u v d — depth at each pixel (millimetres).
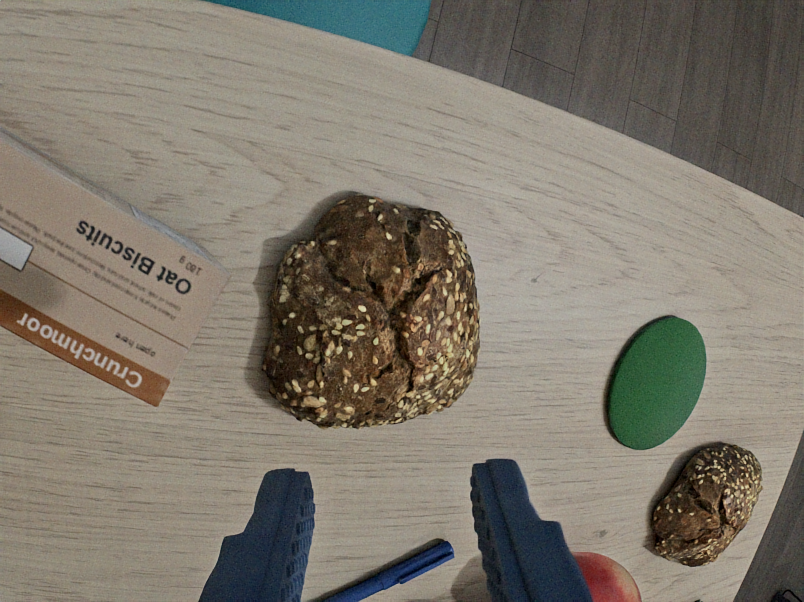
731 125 1452
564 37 1212
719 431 505
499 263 378
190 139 296
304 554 149
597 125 385
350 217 321
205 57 289
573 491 447
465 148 353
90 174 281
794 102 1546
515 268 383
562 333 408
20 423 290
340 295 311
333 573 383
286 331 325
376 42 614
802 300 519
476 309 343
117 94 277
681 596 550
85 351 240
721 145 1450
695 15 1336
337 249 317
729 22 1386
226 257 316
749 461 495
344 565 385
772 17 1449
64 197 225
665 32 1310
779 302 503
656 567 517
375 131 331
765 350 508
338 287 312
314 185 325
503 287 383
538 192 378
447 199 356
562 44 1213
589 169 389
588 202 394
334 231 319
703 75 1382
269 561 125
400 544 397
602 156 391
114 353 245
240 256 319
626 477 467
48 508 304
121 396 309
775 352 516
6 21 246
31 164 216
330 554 379
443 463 395
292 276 316
